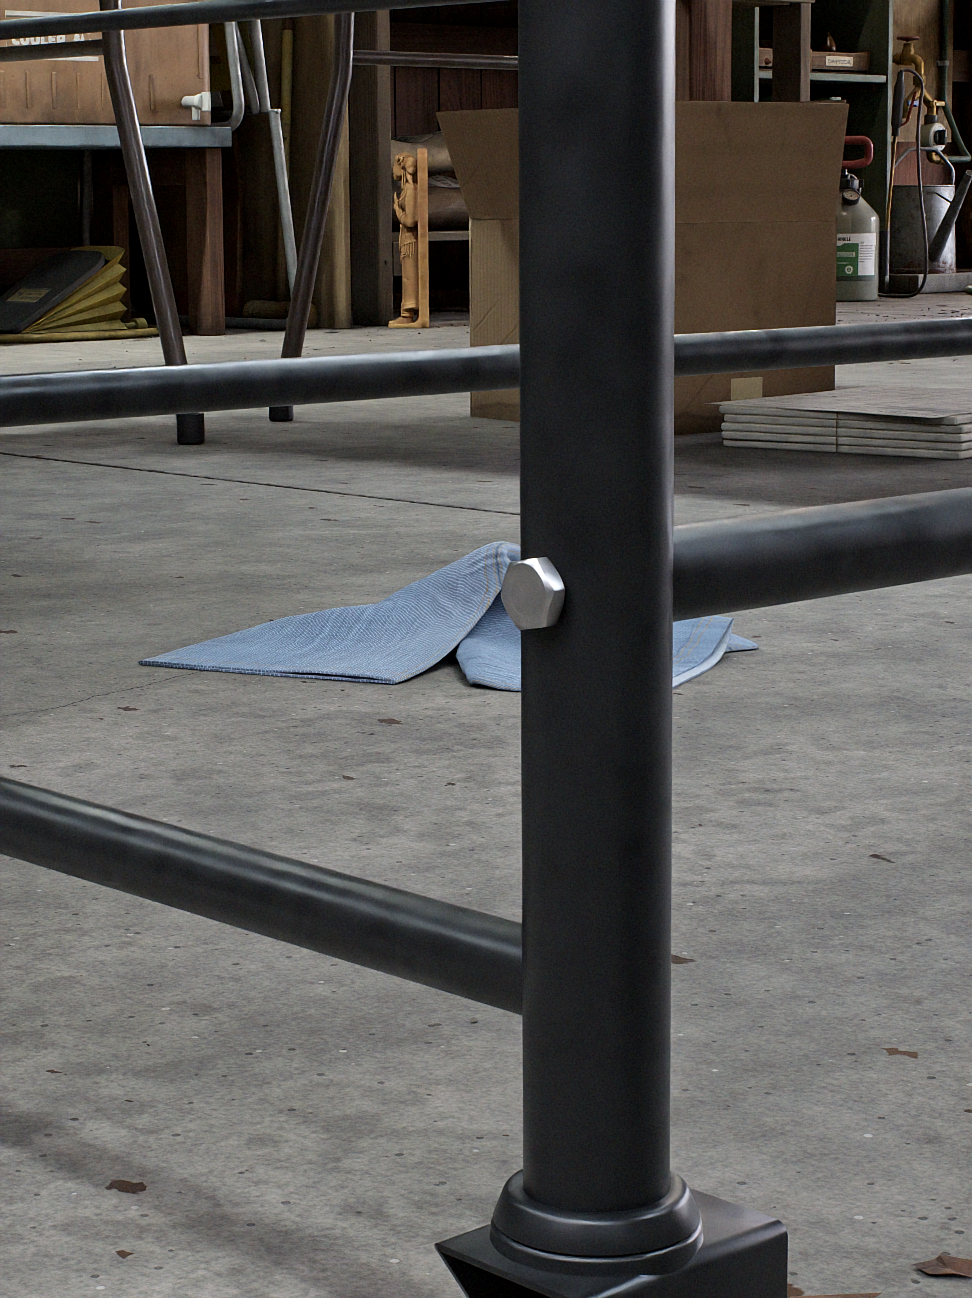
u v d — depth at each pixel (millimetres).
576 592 507
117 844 637
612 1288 518
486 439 3081
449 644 1636
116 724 1457
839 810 1245
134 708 1501
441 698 1525
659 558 511
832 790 1286
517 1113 841
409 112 6487
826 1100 851
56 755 1378
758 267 3157
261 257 5668
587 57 490
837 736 1412
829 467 2752
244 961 1009
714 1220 550
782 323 3189
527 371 508
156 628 1774
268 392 1056
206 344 4997
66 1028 929
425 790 1293
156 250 3022
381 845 1185
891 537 566
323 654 1653
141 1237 743
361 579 1989
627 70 492
